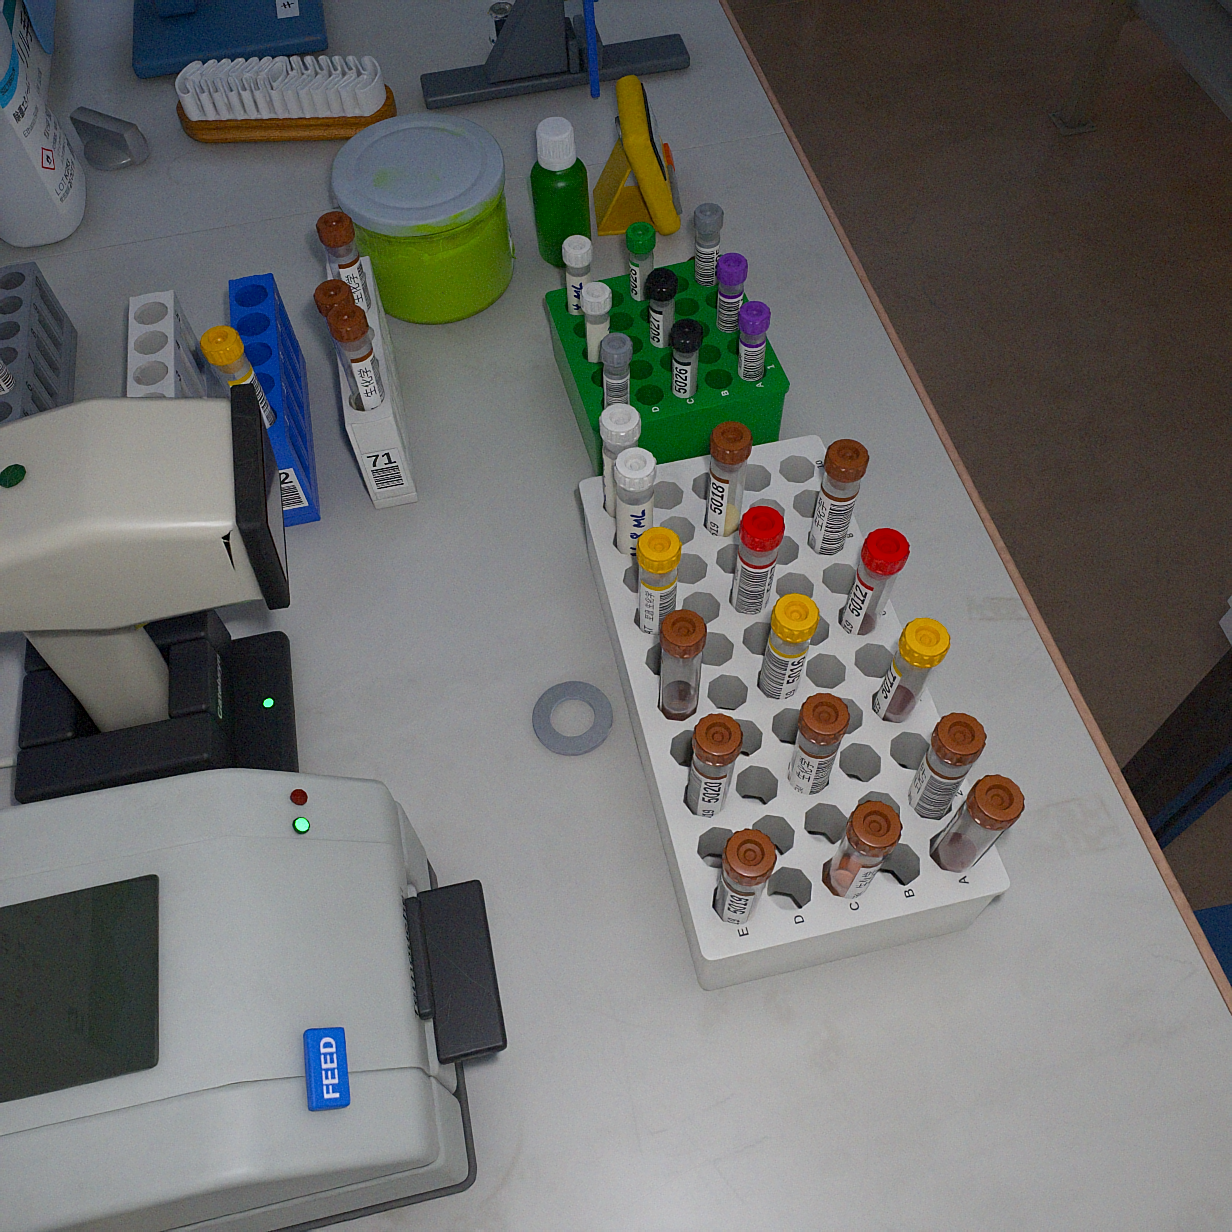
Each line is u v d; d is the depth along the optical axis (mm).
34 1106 293
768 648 423
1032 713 501
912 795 416
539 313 651
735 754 376
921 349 1791
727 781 428
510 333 643
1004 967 442
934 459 582
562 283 665
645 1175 406
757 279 661
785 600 405
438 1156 336
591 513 501
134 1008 307
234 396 379
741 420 564
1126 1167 402
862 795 424
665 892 463
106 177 735
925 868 407
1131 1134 408
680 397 550
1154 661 1470
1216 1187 398
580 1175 407
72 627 375
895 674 413
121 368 639
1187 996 433
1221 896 1300
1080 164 2028
